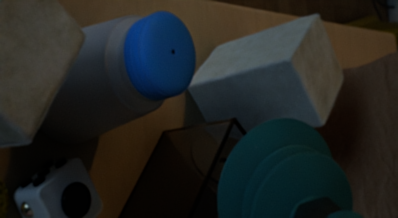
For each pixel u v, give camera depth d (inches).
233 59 15.87
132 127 14.95
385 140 16.26
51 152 13.19
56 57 9.03
